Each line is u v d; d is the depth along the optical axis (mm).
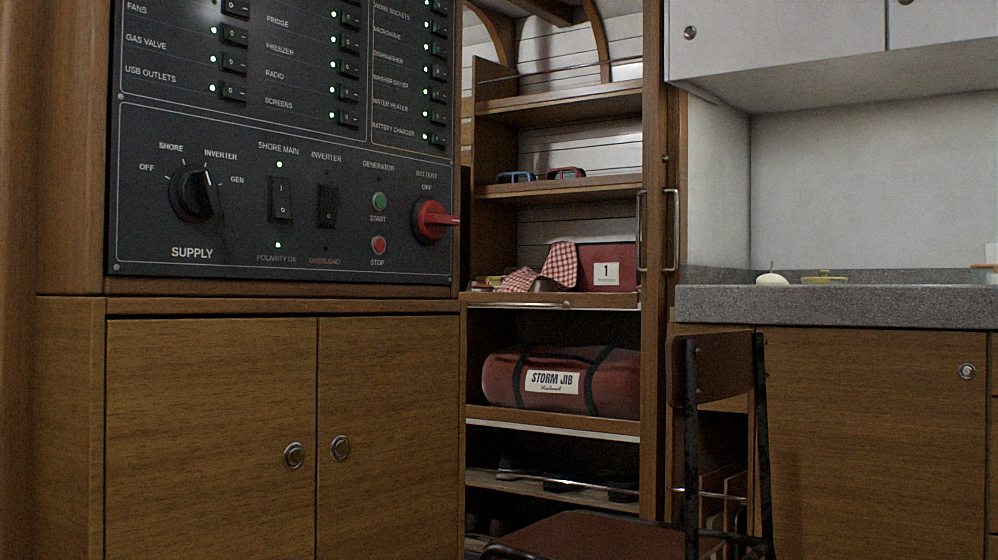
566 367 3025
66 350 980
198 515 1059
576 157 3479
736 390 1604
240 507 1109
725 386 1555
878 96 2619
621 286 2977
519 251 3628
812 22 2162
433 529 1412
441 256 1447
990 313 1929
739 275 2773
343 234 1270
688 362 1425
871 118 2702
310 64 1219
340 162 1266
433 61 1431
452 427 1452
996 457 1928
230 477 1098
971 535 1953
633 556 1636
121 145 991
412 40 1390
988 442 1956
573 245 3077
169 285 1046
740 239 2856
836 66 2294
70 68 990
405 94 1377
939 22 1991
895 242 2655
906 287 2034
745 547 2404
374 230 1322
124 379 982
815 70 2338
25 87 1016
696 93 2538
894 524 2050
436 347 1420
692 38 2346
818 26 2153
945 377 1994
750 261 2920
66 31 997
